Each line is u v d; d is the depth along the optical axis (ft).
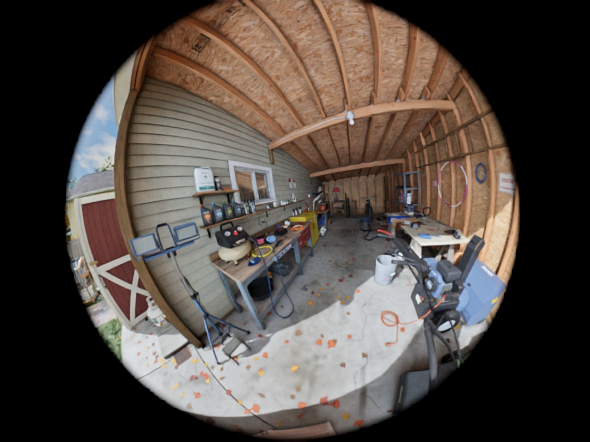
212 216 3.392
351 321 2.949
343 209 17.233
